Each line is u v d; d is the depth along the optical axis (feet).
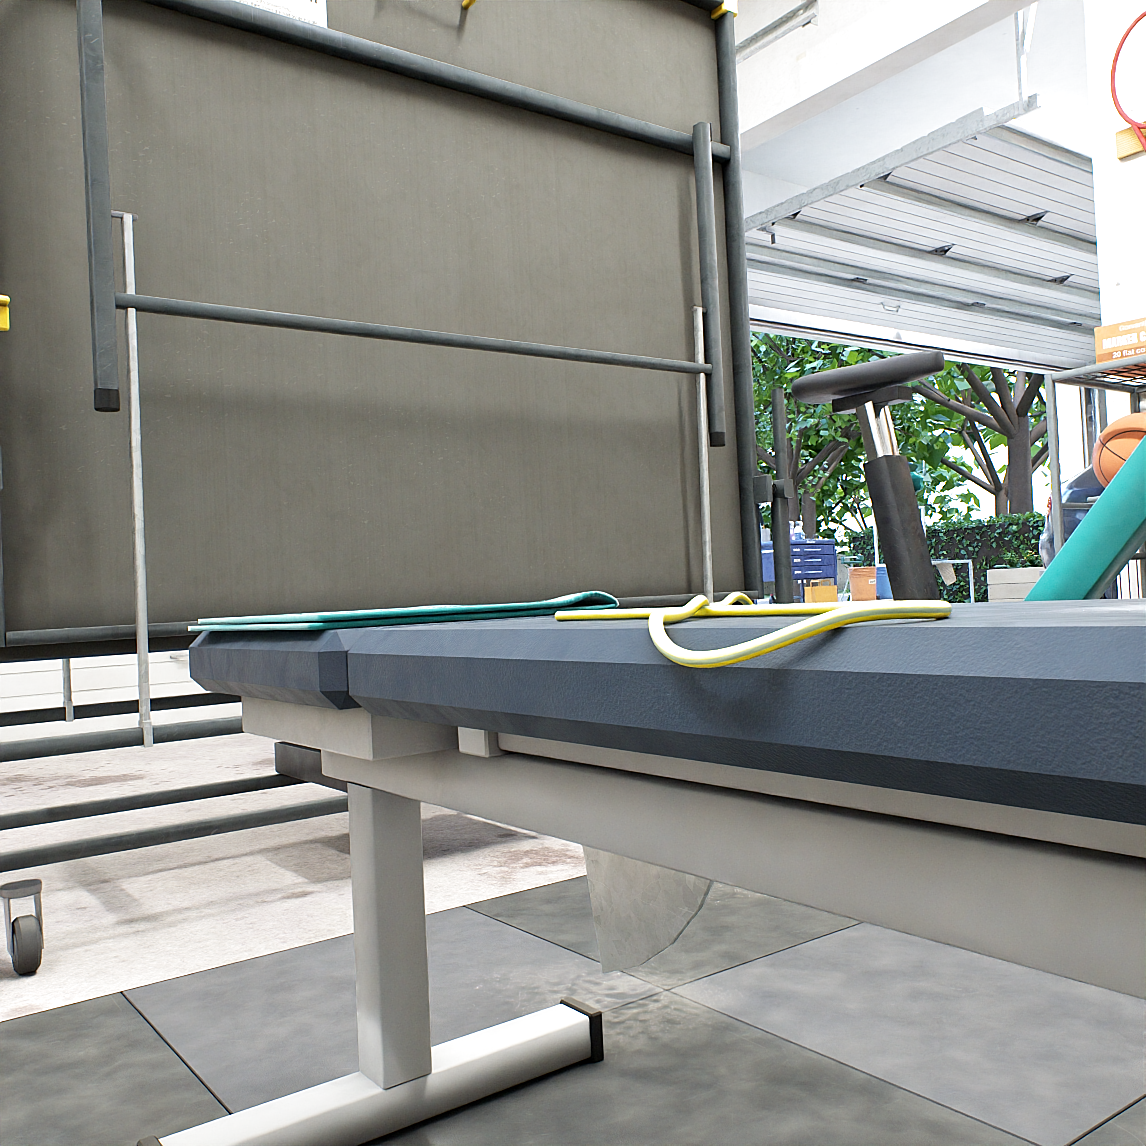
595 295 7.016
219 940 5.016
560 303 6.842
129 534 5.214
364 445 5.979
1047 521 22.416
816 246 18.481
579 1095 3.244
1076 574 4.958
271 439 5.661
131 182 5.303
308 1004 4.098
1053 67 17.951
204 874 6.291
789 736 1.242
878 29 12.626
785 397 61.185
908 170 15.320
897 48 12.419
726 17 7.695
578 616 2.091
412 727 2.538
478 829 7.122
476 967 4.408
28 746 4.687
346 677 2.357
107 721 13.792
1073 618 1.171
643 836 2.056
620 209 7.179
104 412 5.174
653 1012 3.848
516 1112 3.158
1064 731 0.972
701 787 1.941
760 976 4.149
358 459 5.953
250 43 5.702
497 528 6.475
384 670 2.101
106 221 4.935
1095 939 1.341
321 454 5.824
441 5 6.421
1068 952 1.370
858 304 21.920
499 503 6.493
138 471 5.003
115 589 5.164
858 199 16.356
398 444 6.105
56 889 6.130
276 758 6.835
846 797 1.632
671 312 7.410
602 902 2.456
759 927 4.739
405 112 6.238
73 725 13.553
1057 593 5.035
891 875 1.589
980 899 1.470
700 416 7.184
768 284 20.178
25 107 5.037
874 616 1.235
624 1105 3.168
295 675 2.479
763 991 3.995
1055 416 9.370
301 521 5.738
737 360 7.693
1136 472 4.726
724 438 7.226
